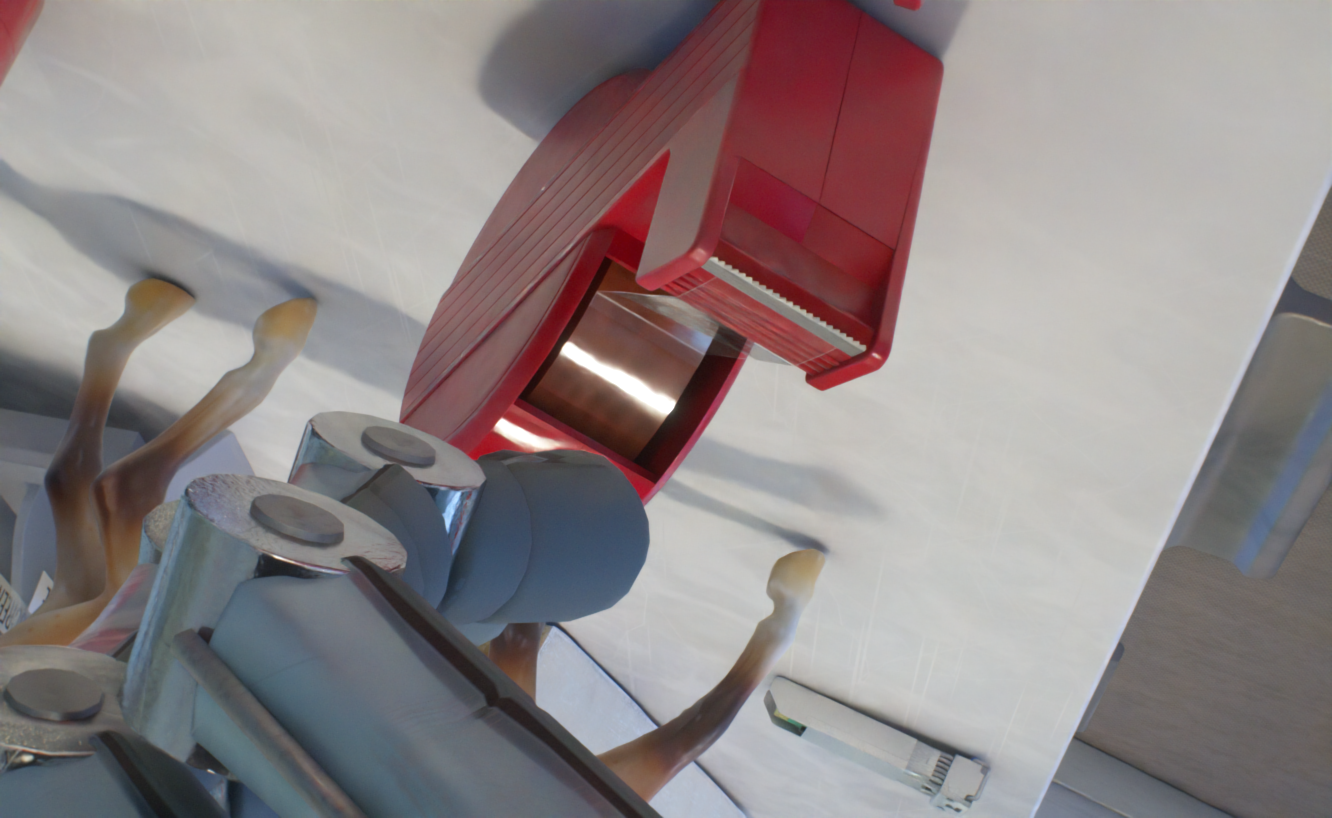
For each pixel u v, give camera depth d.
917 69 0.363
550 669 0.697
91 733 0.184
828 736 0.660
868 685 0.642
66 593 0.550
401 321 0.542
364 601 0.164
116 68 0.482
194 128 0.493
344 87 0.453
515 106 0.434
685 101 0.360
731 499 0.562
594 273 0.367
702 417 0.375
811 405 0.500
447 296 0.424
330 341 0.570
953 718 0.640
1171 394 0.436
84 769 0.180
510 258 0.401
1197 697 2.922
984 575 0.545
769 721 0.704
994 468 0.493
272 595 0.164
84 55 0.482
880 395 0.483
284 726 0.159
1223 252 0.388
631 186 0.362
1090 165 0.380
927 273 0.431
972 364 0.456
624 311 0.374
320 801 0.152
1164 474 0.466
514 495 0.204
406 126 0.457
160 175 0.521
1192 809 3.239
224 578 0.166
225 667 0.163
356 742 0.154
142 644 0.171
